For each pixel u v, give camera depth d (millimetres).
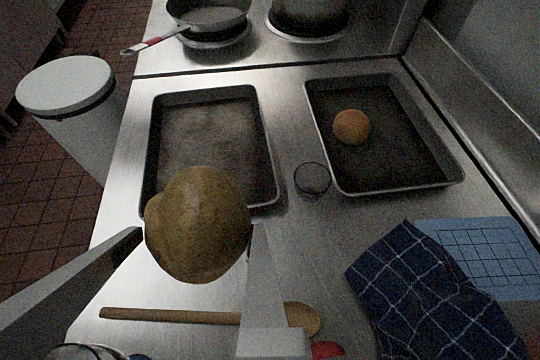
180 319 359
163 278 402
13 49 1835
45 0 2209
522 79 476
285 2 744
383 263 395
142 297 387
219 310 377
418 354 314
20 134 1813
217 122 592
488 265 408
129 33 2584
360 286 376
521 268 405
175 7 814
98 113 1035
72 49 2421
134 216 462
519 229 441
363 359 343
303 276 403
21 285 1250
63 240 1376
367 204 473
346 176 506
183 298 386
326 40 782
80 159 1184
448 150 510
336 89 655
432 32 623
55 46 2453
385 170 513
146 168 493
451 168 500
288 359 67
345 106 619
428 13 681
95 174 1280
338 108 616
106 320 371
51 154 1709
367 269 391
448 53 583
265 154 524
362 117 530
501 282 394
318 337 357
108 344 354
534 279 396
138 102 635
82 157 1165
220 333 361
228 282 398
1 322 85
